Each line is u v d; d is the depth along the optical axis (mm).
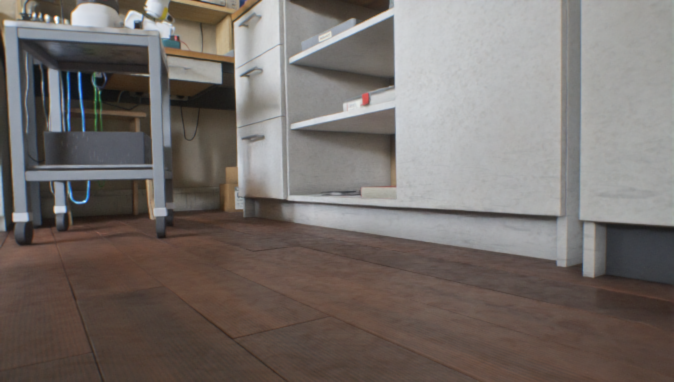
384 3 1776
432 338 458
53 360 416
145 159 1363
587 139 686
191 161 2557
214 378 374
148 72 1590
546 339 448
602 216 673
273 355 422
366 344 446
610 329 471
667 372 365
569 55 773
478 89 906
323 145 1720
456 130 959
